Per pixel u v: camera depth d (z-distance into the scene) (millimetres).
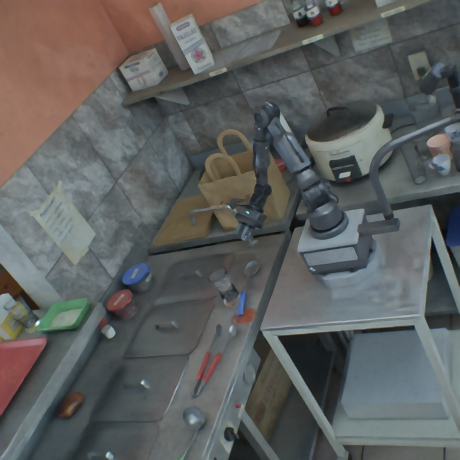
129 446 1836
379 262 2014
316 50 2597
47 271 2240
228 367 1929
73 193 2420
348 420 2371
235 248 2462
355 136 2289
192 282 2388
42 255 2231
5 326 2239
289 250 2298
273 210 2422
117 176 2671
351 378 2396
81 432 1993
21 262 2203
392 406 2235
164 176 2980
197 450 1718
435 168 2173
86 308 2175
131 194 2736
